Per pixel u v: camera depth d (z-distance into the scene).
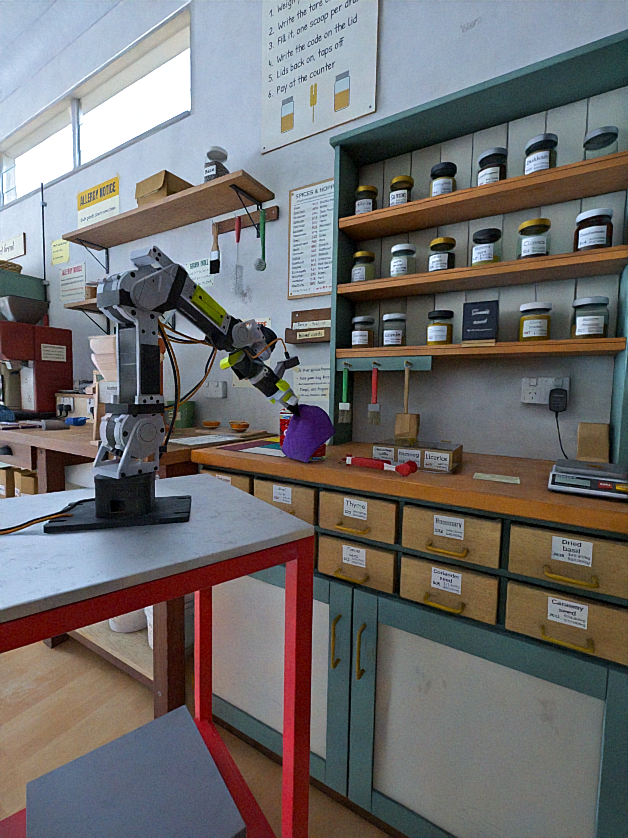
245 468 1.019
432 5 1.188
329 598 0.912
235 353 0.864
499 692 0.731
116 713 1.249
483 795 0.756
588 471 0.740
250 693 1.067
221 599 1.108
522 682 0.710
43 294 2.469
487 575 0.738
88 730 1.185
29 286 2.399
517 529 0.696
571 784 0.677
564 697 0.676
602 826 0.651
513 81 0.946
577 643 0.657
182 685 1.219
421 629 0.797
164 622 1.158
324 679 0.937
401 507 0.827
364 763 0.883
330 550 0.903
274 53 1.484
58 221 2.373
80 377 2.331
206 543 0.541
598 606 0.640
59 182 2.344
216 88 1.658
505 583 0.728
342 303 1.274
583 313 1.019
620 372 0.911
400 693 0.836
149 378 0.639
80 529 0.579
